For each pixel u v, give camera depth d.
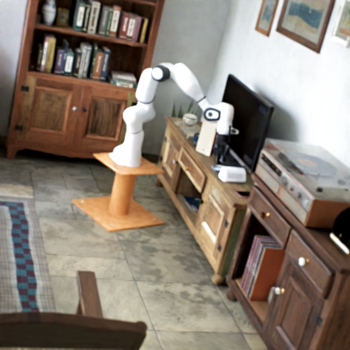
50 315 1.517
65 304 3.400
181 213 4.547
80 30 4.814
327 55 3.837
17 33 4.941
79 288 2.239
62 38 5.011
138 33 5.044
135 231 4.359
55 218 4.267
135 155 4.369
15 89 4.976
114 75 5.037
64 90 4.902
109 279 3.727
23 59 4.735
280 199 3.278
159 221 4.557
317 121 3.861
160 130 5.555
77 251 3.937
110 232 4.263
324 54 3.869
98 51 4.978
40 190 4.609
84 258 3.879
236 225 3.792
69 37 5.023
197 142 4.459
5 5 4.842
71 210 4.430
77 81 4.903
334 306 2.820
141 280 3.801
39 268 3.652
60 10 4.858
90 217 4.398
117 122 5.118
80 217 4.364
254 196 3.558
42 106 4.904
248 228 3.669
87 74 5.070
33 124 4.945
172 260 4.106
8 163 4.918
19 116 4.886
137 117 4.223
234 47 5.116
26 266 3.640
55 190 4.666
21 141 4.963
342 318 2.859
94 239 4.125
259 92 4.620
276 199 3.316
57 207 4.423
